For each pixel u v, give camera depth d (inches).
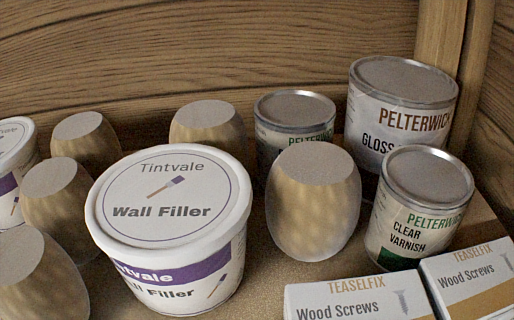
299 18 15.66
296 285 8.84
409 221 9.32
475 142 16.39
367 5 15.45
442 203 8.95
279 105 13.65
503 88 13.48
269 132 12.64
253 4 15.10
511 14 11.76
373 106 11.46
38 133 17.53
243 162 13.49
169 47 15.87
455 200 9.01
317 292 8.63
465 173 9.85
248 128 18.85
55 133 12.43
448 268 8.81
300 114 13.04
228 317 9.84
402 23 16.05
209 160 10.47
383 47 16.78
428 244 9.51
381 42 16.61
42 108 16.70
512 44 12.21
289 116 12.93
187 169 10.15
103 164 12.88
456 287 8.25
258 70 17.03
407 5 15.49
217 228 8.21
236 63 16.71
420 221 9.12
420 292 8.30
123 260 7.73
